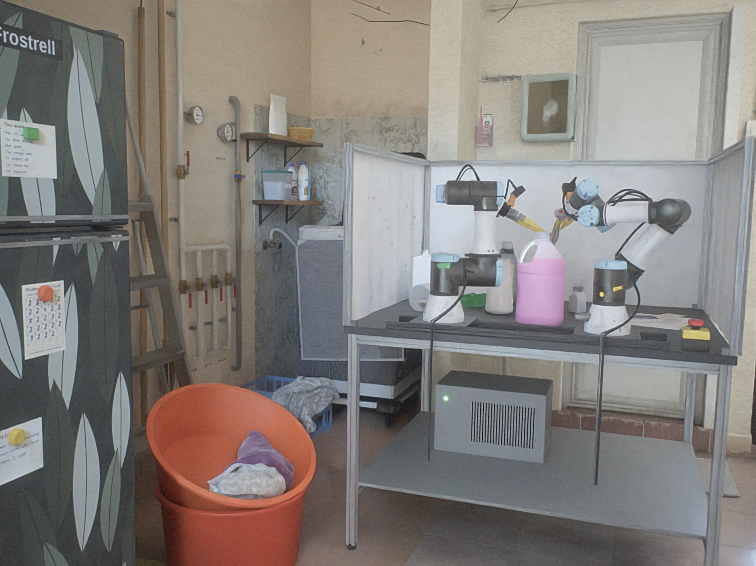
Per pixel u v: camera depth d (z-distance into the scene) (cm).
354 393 224.3
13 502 131.3
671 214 190.9
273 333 390.0
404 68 396.0
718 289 236.4
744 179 180.3
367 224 238.8
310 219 425.7
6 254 126.8
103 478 153.5
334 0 406.6
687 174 269.5
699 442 327.8
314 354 361.2
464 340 209.4
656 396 339.6
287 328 405.4
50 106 134.3
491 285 216.2
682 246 272.8
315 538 238.2
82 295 144.7
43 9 231.6
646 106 328.3
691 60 319.8
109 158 149.9
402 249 278.5
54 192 136.4
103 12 256.8
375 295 251.8
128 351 158.8
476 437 256.2
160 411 219.5
